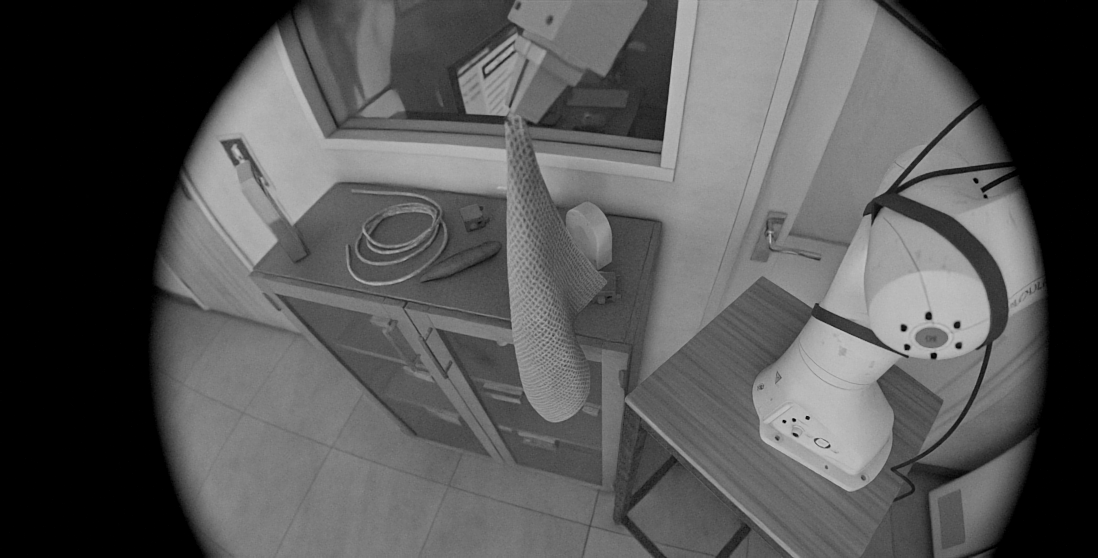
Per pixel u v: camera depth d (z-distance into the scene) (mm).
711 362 643
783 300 718
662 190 817
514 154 311
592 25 231
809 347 463
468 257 769
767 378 577
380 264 802
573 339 498
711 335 674
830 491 518
